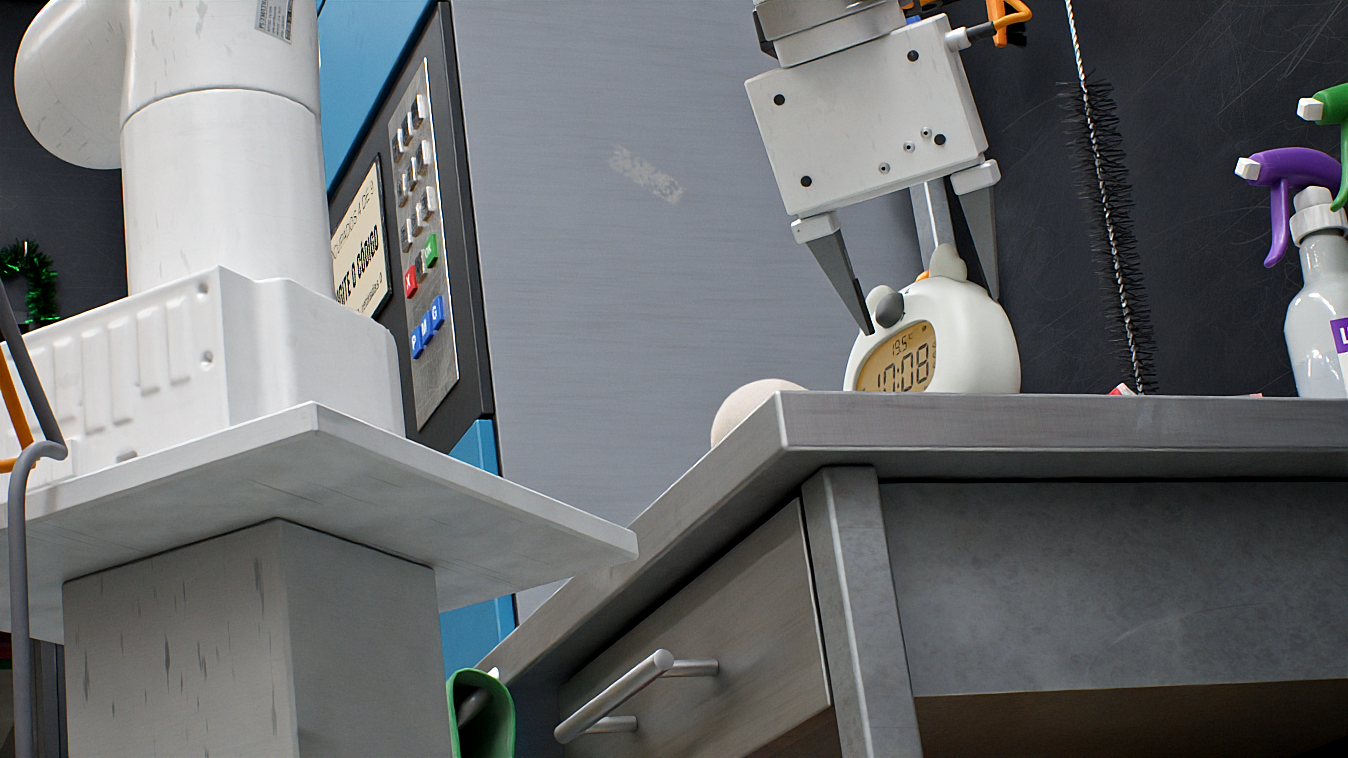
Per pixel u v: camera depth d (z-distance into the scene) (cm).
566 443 196.3
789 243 211.9
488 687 151.8
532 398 196.7
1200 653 122.2
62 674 392.0
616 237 205.5
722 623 126.6
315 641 81.7
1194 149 178.1
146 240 89.5
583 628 139.7
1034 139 199.7
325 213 92.6
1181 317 179.4
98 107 98.4
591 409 198.3
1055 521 121.9
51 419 79.6
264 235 89.0
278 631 80.6
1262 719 137.8
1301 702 134.3
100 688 83.6
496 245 200.8
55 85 98.9
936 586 117.8
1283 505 127.8
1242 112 172.6
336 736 81.3
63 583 85.8
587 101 209.6
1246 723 138.4
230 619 81.7
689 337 204.5
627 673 128.0
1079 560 121.6
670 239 207.4
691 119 213.0
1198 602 123.4
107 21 95.3
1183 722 135.4
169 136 90.2
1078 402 120.0
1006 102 204.1
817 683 115.7
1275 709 135.3
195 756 80.9
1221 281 174.7
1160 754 144.7
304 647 81.0
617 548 91.5
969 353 123.3
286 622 80.6
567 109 208.5
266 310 83.6
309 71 94.0
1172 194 180.7
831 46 122.3
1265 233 169.9
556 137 207.0
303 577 82.1
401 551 87.7
